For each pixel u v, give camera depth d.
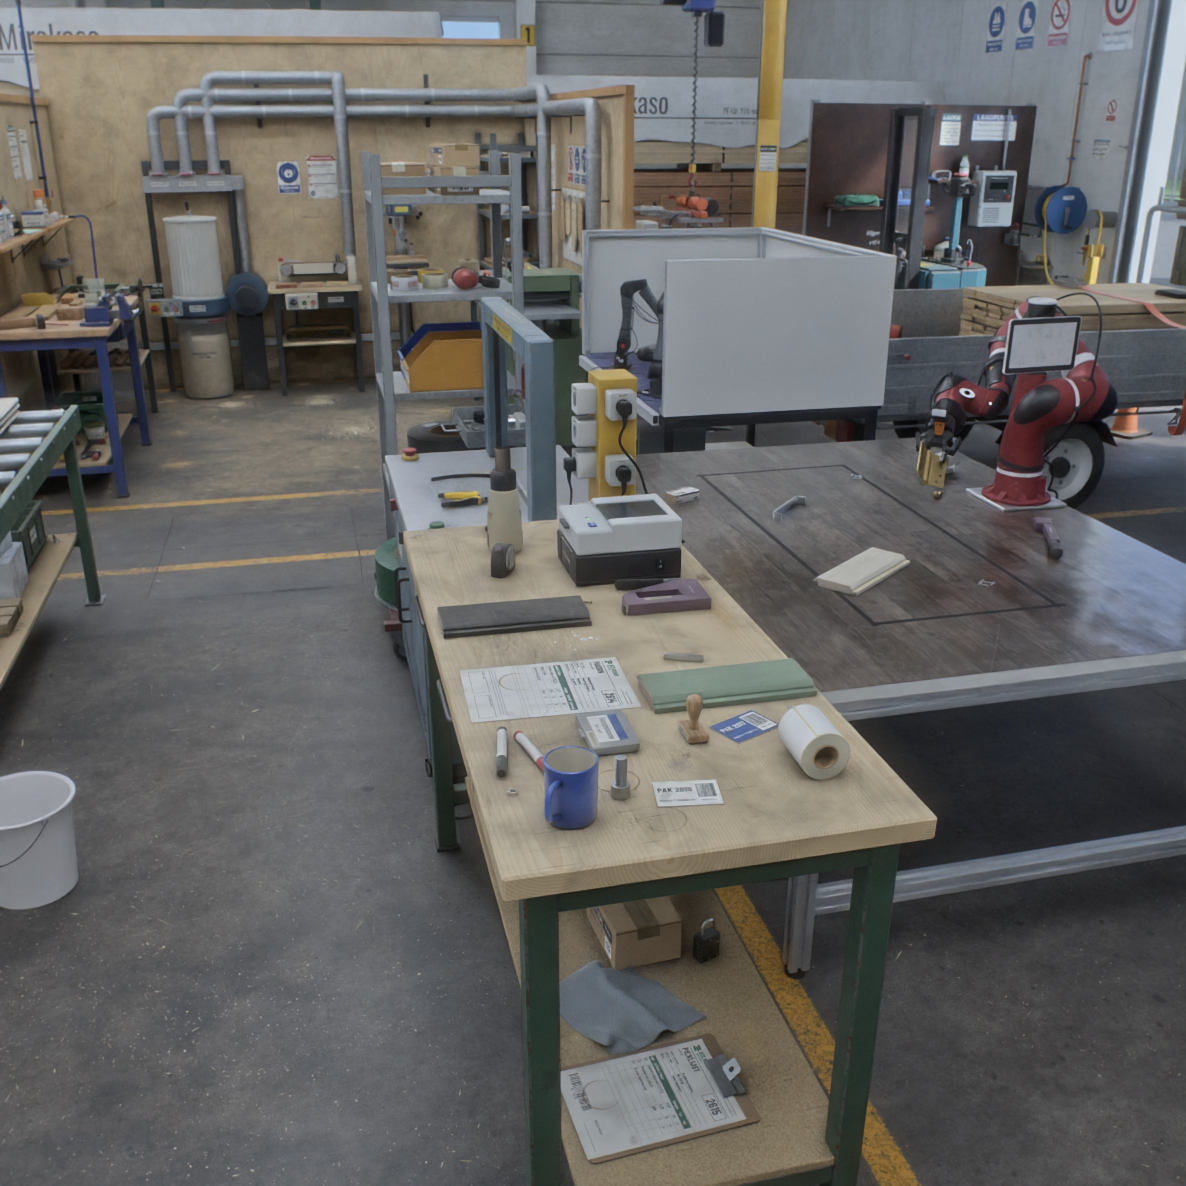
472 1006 2.628
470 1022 2.581
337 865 3.130
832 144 9.315
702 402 4.736
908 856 3.172
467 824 3.317
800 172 10.530
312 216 8.601
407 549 2.822
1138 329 5.974
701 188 10.378
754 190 9.163
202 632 4.566
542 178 7.618
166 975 2.718
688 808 1.736
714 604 2.475
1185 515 5.966
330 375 9.058
